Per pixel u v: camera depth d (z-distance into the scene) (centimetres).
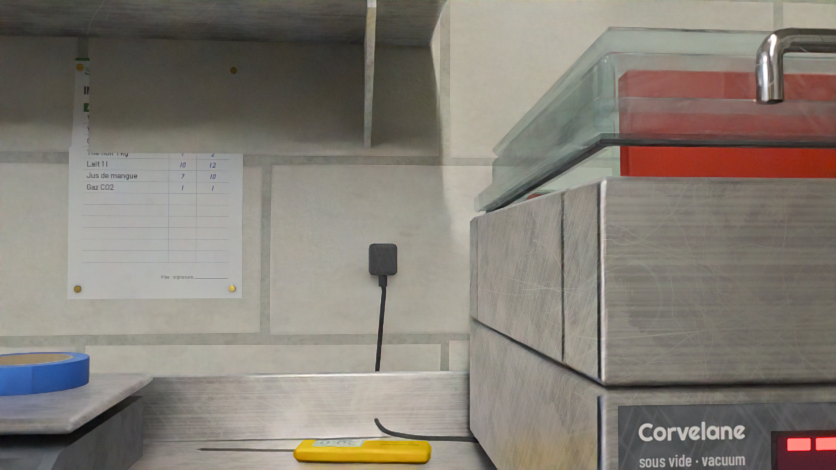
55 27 89.0
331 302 96.2
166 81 95.0
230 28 89.3
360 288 96.5
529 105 99.1
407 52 97.9
